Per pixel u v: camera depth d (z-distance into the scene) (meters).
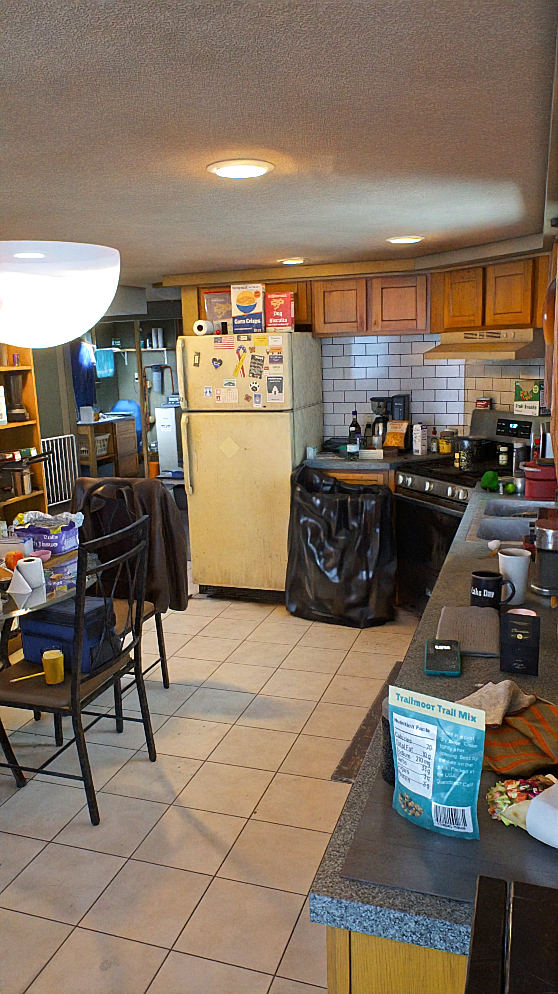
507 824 1.112
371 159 2.049
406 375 5.008
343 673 3.796
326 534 4.369
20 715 3.469
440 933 0.941
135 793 2.827
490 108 1.631
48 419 8.338
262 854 2.463
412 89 1.491
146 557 2.861
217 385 4.575
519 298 3.963
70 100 1.488
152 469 9.511
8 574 3.042
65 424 8.264
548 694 1.522
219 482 4.706
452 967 0.963
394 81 1.442
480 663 1.679
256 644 4.203
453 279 4.399
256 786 2.845
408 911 0.955
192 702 3.539
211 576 4.865
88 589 3.701
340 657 3.990
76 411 8.464
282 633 4.351
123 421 9.097
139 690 2.987
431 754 1.082
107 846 2.529
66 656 2.760
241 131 1.742
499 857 1.044
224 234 3.312
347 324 4.744
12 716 3.462
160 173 2.128
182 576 3.596
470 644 1.759
